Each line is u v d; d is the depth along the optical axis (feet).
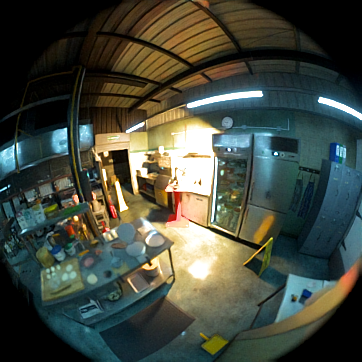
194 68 4.924
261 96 5.064
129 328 1.784
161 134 12.262
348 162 1.817
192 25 1.500
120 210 10.588
